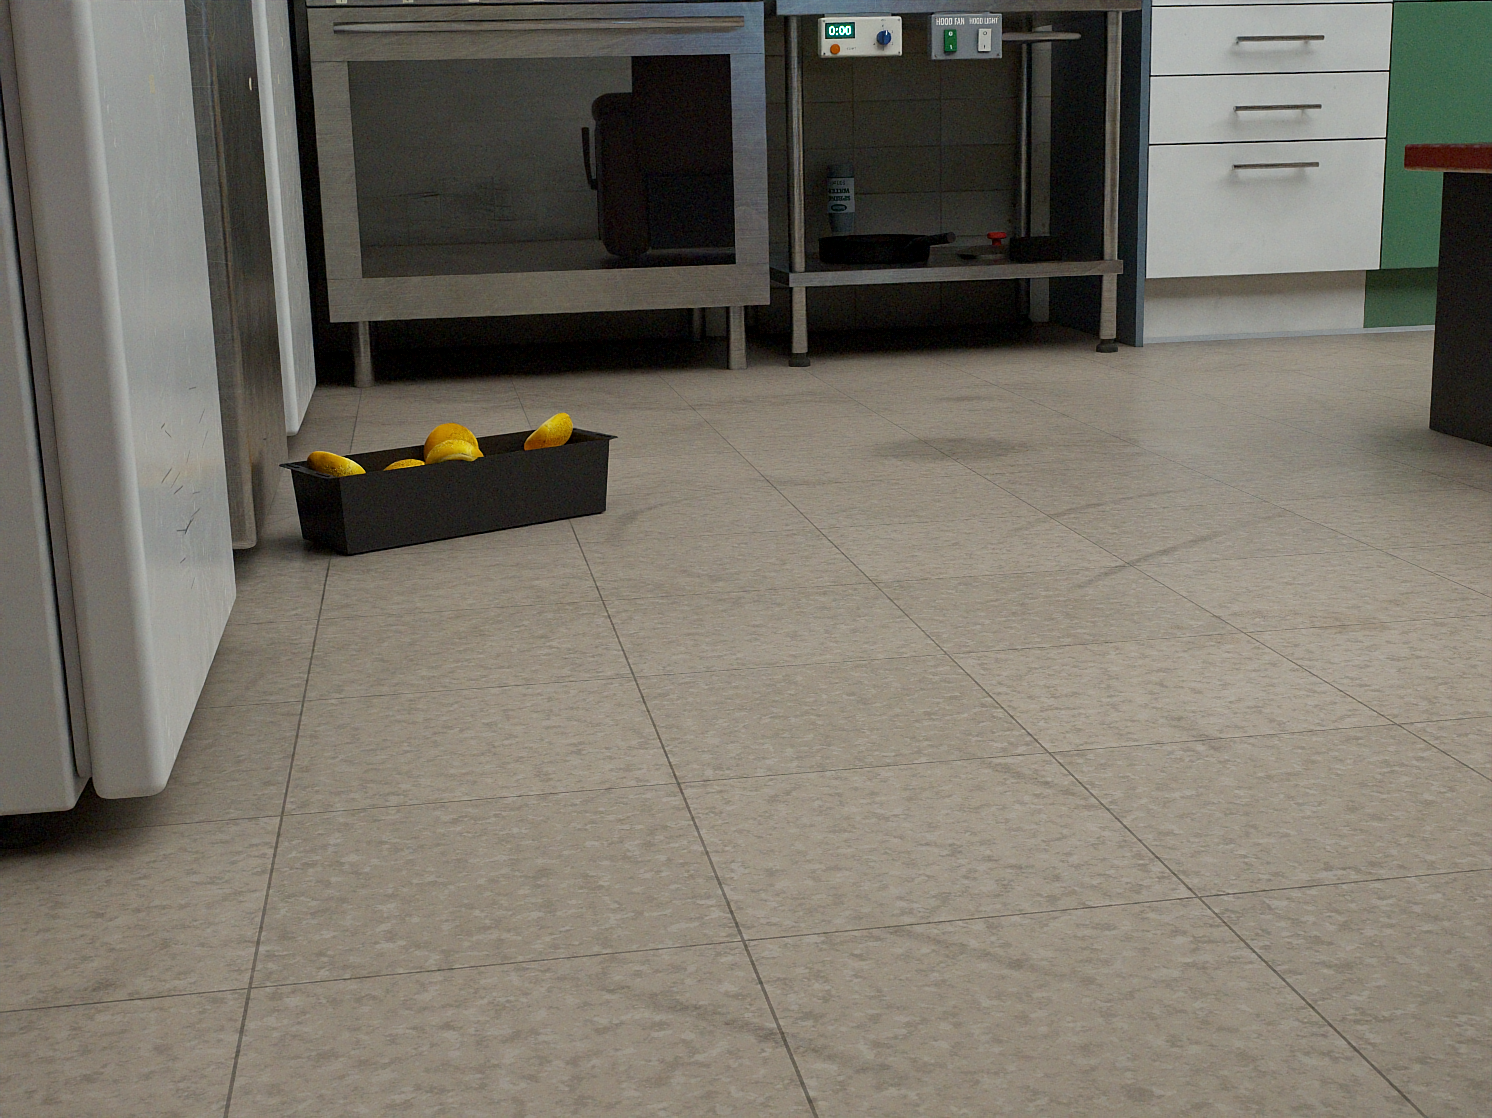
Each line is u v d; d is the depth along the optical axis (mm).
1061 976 1144
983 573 2165
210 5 2071
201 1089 1035
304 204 4382
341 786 1511
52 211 1275
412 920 1250
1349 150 4229
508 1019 1107
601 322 4629
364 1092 1027
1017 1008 1105
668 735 1617
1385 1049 1045
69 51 1256
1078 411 3339
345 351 4540
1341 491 2579
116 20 1372
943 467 2833
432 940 1218
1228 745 1555
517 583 2174
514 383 3901
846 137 4634
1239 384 3621
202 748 1614
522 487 2468
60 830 1430
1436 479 2646
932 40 3880
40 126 1263
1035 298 4805
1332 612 1959
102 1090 1036
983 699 1695
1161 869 1303
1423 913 1221
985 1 3919
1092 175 4442
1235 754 1532
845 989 1134
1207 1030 1072
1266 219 4231
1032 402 3459
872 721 1641
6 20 1256
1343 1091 1002
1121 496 2583
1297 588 2061
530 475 2472
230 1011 1126
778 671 1798
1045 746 1564
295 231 3262
